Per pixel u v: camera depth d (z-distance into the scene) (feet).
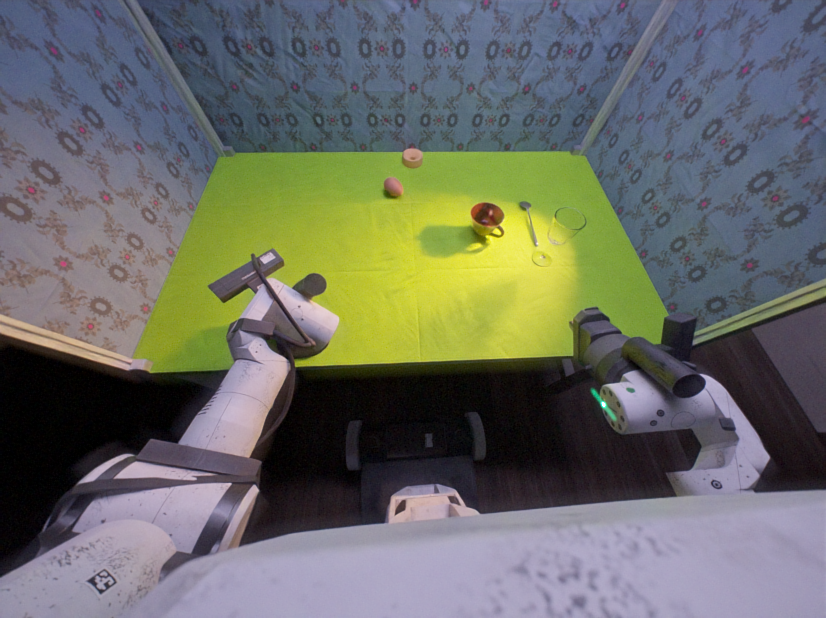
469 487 3.488
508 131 3.456
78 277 1.920
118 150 2.226
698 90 2.296
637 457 4.204
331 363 2.309
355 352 2.359
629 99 2.973
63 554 0.538
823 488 4.087
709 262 2.257
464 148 3.624
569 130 3.483
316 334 1.335
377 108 3.151
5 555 3.487
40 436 4.103
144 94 2.474
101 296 2.063
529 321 2.542
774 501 0.214
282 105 3.076
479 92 3.060
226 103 3.032
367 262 2.794
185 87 2.855
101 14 2.130
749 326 1.983
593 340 1.559
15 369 4.536
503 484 3.993
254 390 1.053
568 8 2.502
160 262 2.582
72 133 1.913
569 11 2.520
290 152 3.555
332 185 3.296
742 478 0.918
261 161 3.458
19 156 1.640
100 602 0.489
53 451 4.020
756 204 1.949
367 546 0.169
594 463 4.151
